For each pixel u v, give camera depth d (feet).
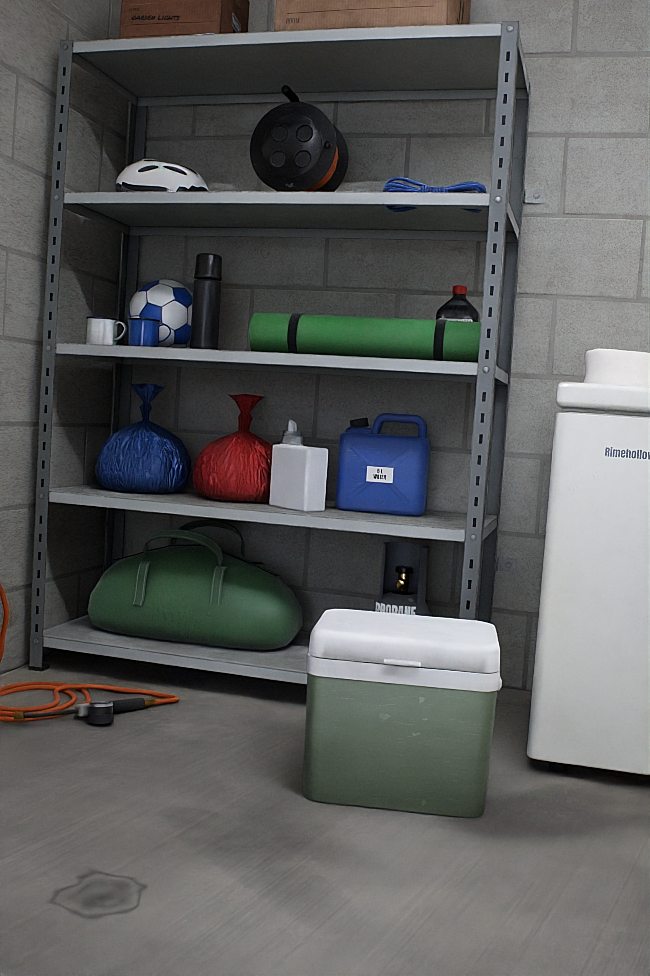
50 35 8.359
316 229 9.313
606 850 5.686
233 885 4.985
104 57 8.619
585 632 6.725
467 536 7.611
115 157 9.684
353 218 8.733
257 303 9.591
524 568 9.054
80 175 9.075
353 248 9.311
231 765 6.701
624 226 8.657
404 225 8.895
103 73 9.030
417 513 8.383
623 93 8.596
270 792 6.267
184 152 9.706
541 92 8.779
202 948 4.366
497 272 7.441
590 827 6.012
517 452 9.018
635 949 4.576
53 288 8.430
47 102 8.426
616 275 8.699
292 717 7.864
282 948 4.413
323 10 7.920
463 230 8.937
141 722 7.478
